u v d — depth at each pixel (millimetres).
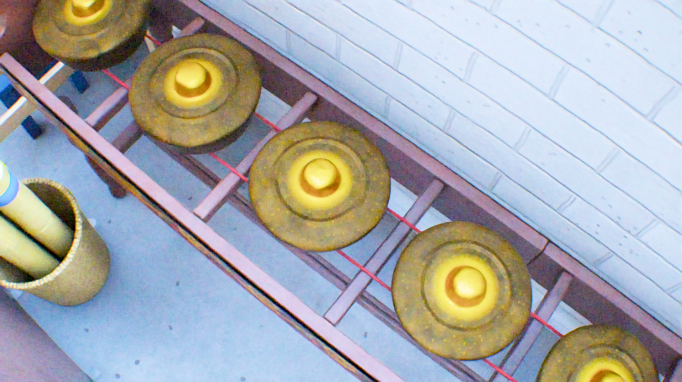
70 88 1489
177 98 835
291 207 778
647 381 703
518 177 916
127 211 1359
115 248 1322
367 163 809
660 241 785
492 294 742
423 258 759
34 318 1246
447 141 976
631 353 718
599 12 574
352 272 1325
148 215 1358
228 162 1420
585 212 862
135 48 938
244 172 867
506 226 848
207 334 1256
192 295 1288
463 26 735
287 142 817
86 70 919
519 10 650
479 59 765
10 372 769
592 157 758
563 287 815
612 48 598
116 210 1359
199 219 831
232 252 814
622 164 726
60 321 1248
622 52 592
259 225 1201
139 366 1220
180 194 1382
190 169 1233
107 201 1367
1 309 1058
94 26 883
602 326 735
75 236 1063
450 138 963
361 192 789
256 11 1056
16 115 1168
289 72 934
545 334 1283
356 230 771
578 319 1148
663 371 849
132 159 1413
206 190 1389
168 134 815
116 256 1315
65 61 878
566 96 706
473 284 717
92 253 1158
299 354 1248
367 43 908
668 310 898
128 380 1206
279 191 786
